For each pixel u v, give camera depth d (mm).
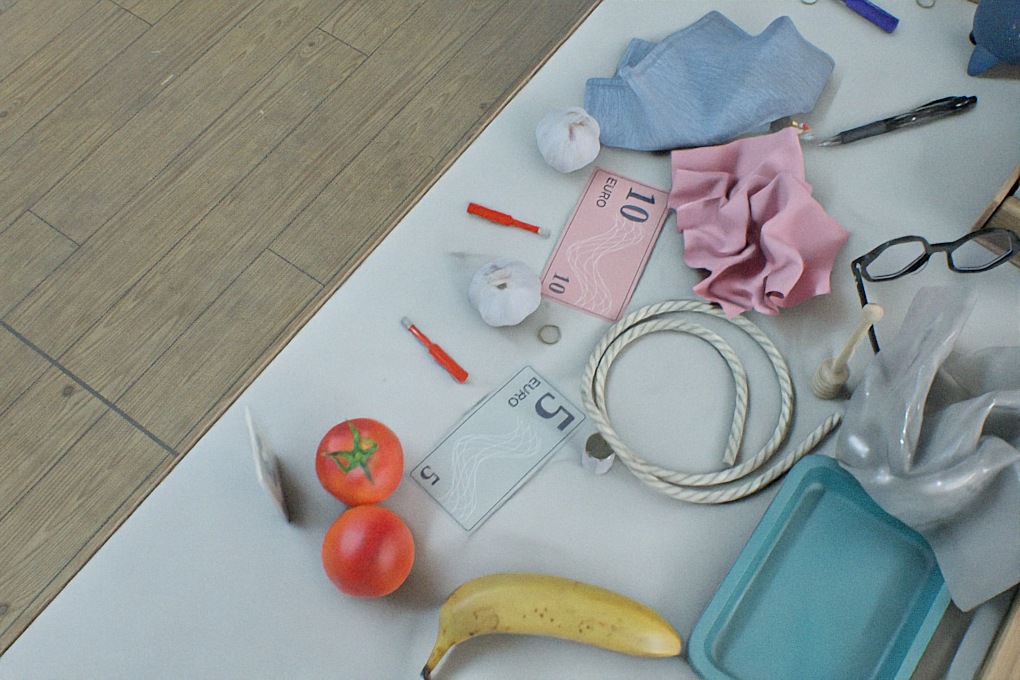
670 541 650
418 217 764
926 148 796
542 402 694
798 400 696
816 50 815
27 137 1948
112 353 1736
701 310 722
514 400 694
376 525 604
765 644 618
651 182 780
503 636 623
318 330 720
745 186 724
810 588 634
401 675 612
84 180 1902
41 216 1864
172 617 627
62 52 2047
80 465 1643
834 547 646
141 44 2057
